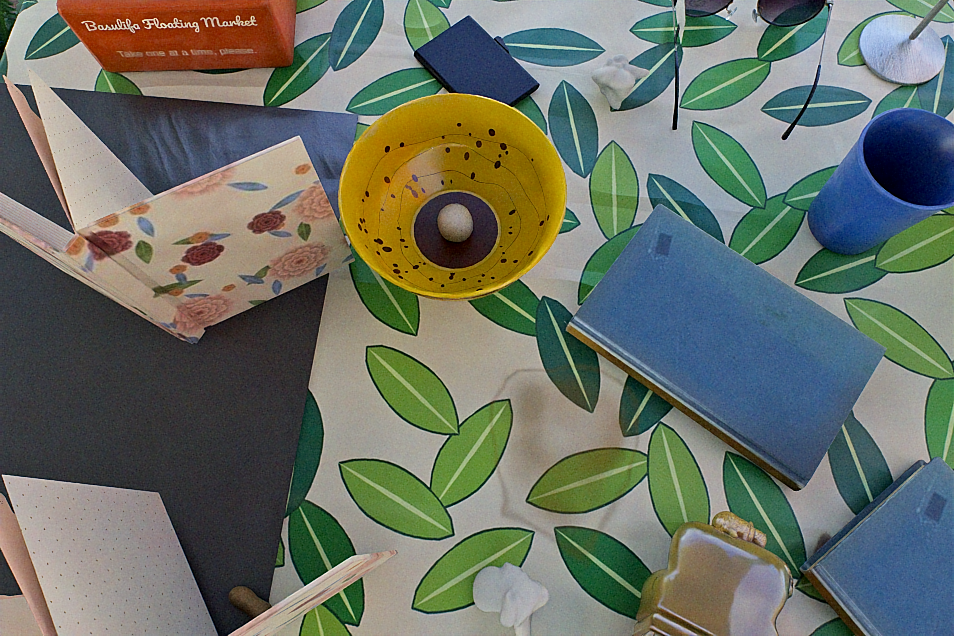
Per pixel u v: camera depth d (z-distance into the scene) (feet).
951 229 1.720
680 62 1.878
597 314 1.573
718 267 1.611
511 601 1.360
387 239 1.636
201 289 1.455
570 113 1.827
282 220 1.365
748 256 1.697
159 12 1.647
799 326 1.565
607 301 1.583
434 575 1.460
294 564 1.467
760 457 1.478
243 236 1.350
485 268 1.642
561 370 1.602
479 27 1.881
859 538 1.415
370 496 1.512
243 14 1.663
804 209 1.738
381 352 1.617
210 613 1.430
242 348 1.612
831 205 1.583
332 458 1.538
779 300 1.584
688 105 1.835
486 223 1.697
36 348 1.612
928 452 1.543
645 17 1.925
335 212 1.725
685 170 1.773
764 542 1.388
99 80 1.856
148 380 1.588
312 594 1.037
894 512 1.431
